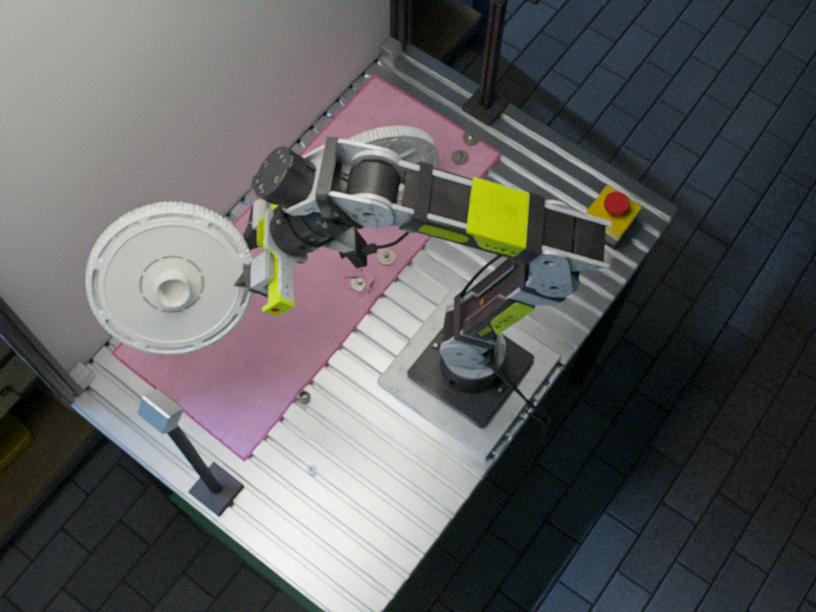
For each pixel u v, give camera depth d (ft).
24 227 3.869
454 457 4.816
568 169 5.446
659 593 7.176
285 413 4.858
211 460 4.761
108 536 7.309
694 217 8.477
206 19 4.088
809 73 9.139
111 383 4.912
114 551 7.264
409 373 4.842
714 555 7.293
